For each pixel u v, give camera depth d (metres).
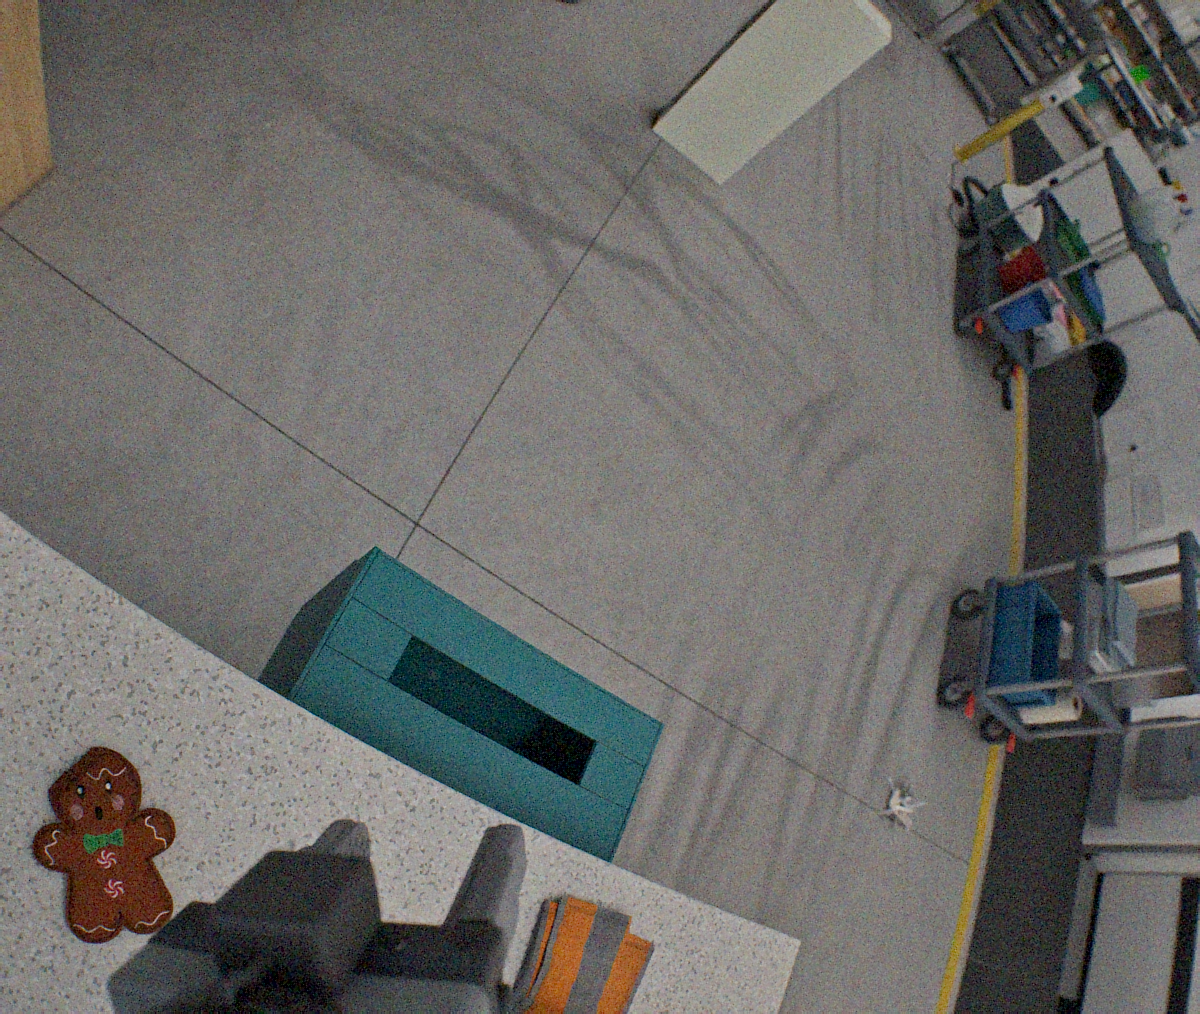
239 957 0.108
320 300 1.420
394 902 0.366
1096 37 3.620
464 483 1.490
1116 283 4.278
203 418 1.234
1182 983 1.992
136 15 1.329
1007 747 2.137
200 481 1.204
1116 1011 2.142
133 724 0.323
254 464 1.266
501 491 1.531
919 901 1.898
